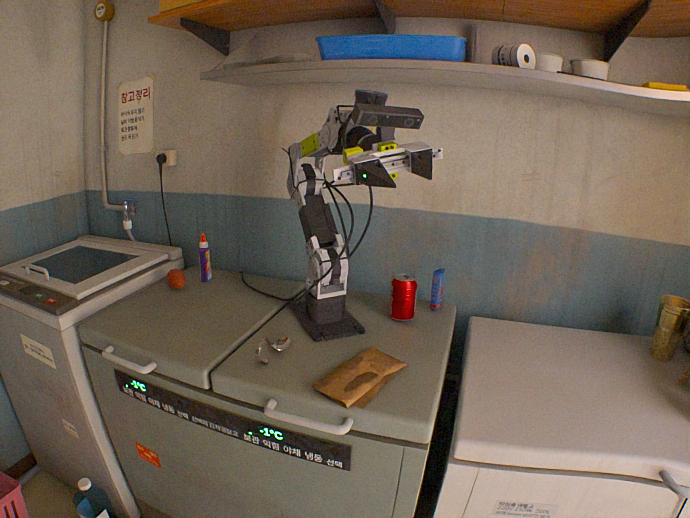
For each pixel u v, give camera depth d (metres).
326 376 0.772
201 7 0.886
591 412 0.690
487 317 1.200
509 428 0.674
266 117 1.238
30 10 1.160
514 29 0.938
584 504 0.608
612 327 1.076
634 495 0.571
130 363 0.815
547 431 0.654
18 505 1.062
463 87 1.036
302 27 1.117
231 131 1.288
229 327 0.975
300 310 1.061
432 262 1.207
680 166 0.885
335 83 1.142
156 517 1.119
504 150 1.051
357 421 0.700
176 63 1.280
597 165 0.973
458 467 0.666
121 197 1.527
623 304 1.047
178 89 1.306
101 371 0.930
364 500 0.761
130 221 1.495
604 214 1.003
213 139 1.318
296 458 0.779
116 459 1.104
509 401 0.753
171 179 1.418
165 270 1.331
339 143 0.819
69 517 1.170
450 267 1.194
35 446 1.269
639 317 1.038
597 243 1.032
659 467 0.543
